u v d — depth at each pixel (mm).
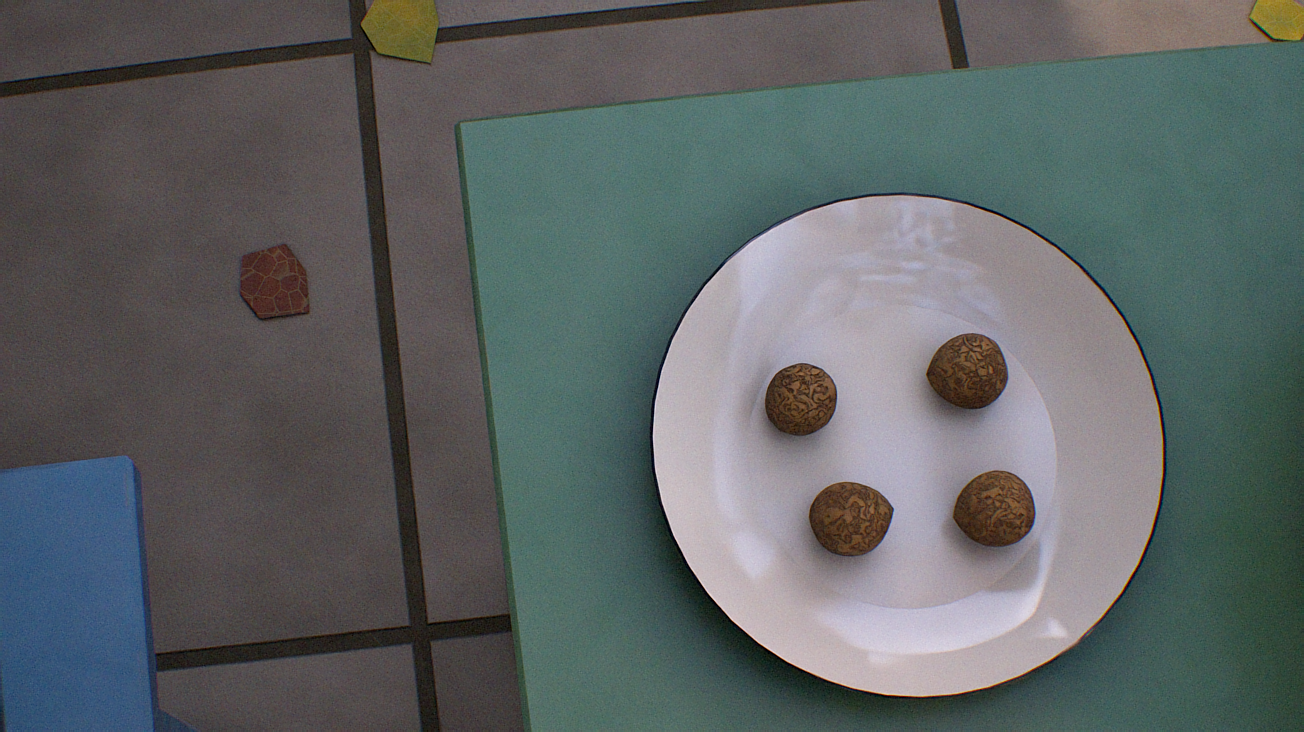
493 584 1650
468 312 1716
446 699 1622
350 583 1647
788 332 930
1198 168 969
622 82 1781
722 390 915
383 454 1678
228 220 1733
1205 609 906
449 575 1651
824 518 883
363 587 1646
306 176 1747
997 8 1816
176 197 1738
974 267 933
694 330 909
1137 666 898
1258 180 968
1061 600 886
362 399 1691
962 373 901
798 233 924
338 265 1724
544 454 918
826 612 890
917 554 906
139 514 1224
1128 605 906
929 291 937
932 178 962
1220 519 919
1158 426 900
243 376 1694
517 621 896
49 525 1205
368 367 1699
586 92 1778
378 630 1636
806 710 888
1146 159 969
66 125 1754
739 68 1789
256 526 1657
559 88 1778
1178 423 931
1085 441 916
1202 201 964
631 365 931
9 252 1718
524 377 928
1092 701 893
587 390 927
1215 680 897
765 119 968
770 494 911
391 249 1730
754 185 958
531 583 900
